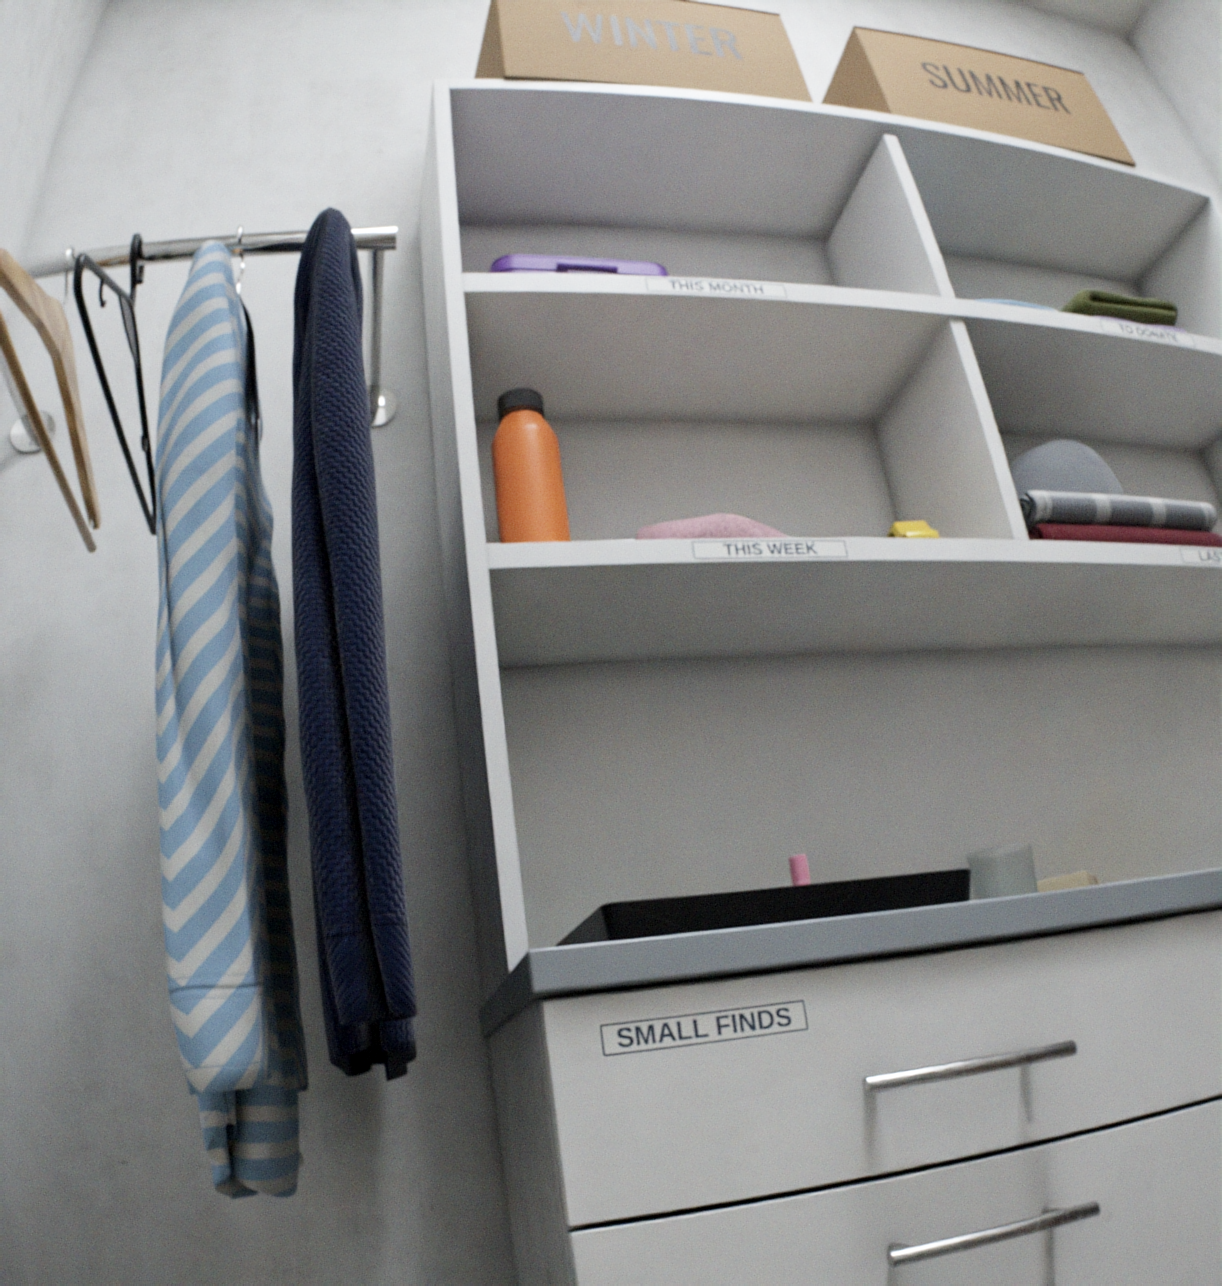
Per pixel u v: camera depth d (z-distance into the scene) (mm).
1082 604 1279
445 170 1135
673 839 1245
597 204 1415
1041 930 839
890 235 1331
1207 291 1490
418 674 1251
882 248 1357
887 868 1286
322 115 1446
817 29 1709
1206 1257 807
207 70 1440
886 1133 786
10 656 1163
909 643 1343
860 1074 794
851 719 1327
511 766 1231
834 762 1308
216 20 1477
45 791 1135
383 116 1464
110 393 883
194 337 719
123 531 1227
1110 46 1932
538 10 1237
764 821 1271
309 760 660
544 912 1196
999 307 1241
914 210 1268
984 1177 791
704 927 817
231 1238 1057
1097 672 1419
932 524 1326
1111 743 1394
